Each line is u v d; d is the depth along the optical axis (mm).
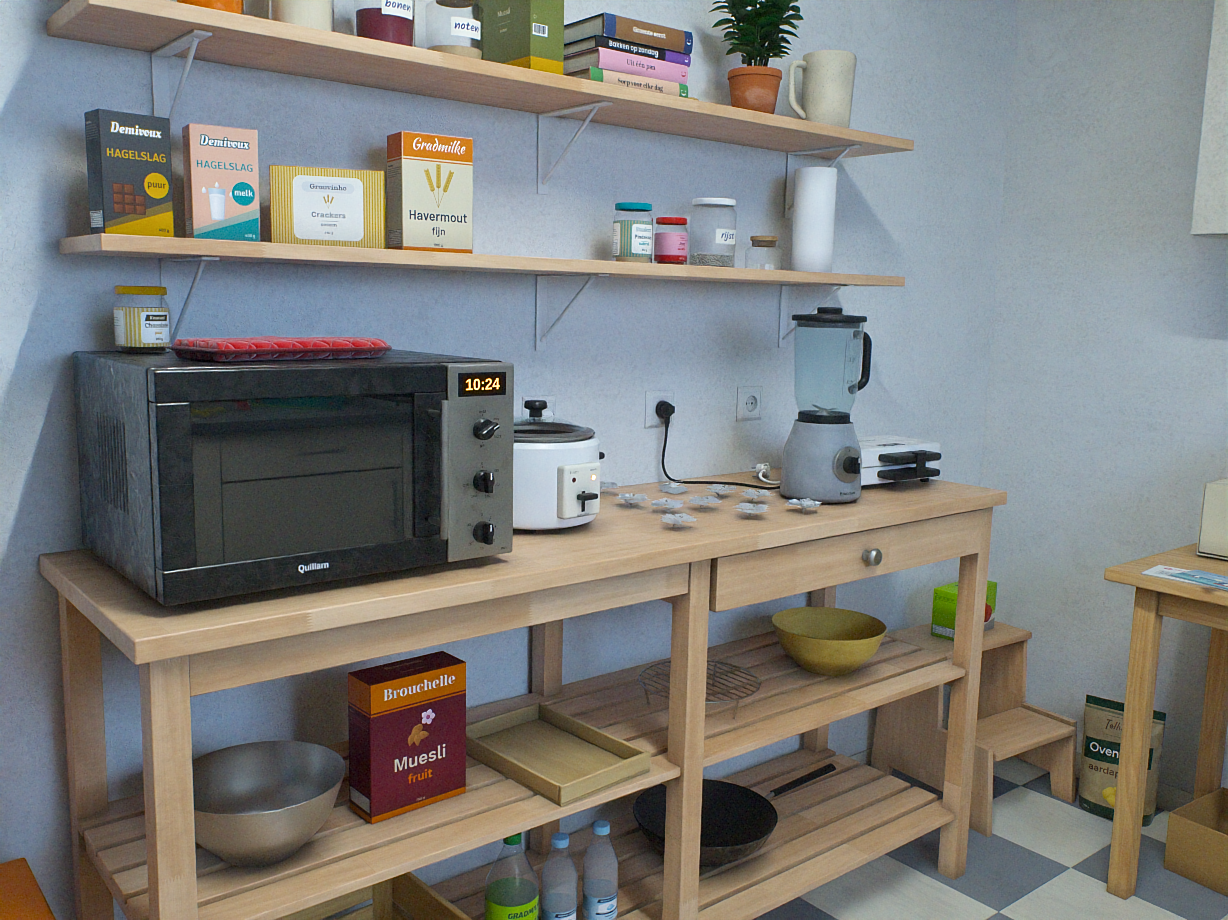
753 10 2198
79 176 1554
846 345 2074
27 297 1532
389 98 1838
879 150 2398
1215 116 2276
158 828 1267
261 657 1325
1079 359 2902
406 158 1706
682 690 1813
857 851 2239
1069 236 2897
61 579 1471
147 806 1286
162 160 1477
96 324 1593
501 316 2038
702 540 1772
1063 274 2918
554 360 2130
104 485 1448
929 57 2752
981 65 2897
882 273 2747
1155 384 2751
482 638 2108
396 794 1632
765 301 2489
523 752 1867
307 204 1629
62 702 1633
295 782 1625
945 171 2859
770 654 2435
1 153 1489
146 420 1272
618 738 1862
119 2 1346
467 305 1988
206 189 1538
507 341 2054
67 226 1552
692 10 2236
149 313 1500
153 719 1246
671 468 2370
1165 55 2672
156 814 1263
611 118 2059
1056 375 2956
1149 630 2285
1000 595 3142
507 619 1554
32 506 1571
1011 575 3109
